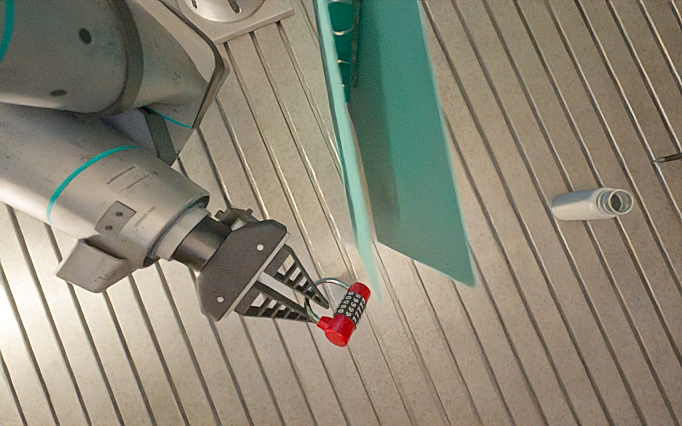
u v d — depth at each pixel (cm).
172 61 20.9
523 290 40.5
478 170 41.2
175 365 40.2
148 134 26.0
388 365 41.3
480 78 41.8
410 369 40.0
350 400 39.9
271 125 41.6
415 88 11.9
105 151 19.3
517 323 40.3
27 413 40.0
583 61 41.8
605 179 41.1
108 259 19.3
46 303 41.2
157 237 19.9
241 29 41.1
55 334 40.7
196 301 40.6
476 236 40.8
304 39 42.2
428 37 42.1
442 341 40.3
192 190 22.6
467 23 42.2
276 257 26.2
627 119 41.5
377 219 35.9
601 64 41.8
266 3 41.1
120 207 18.8
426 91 10.7
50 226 41.8
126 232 19.1
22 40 11.3
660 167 41.1
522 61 41.9
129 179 19.4
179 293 40.6
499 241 41.1
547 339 40.1
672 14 42.1
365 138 32.5
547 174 41.2
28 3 11.0
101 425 39.9
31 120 17.3
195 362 40.8
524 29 42.1
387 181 23.1
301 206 41.1
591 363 40.0
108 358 40.3
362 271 40.7
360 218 12.3
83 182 18.0
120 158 19.8
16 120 16.9
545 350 41.0
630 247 40.8
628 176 41.4
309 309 28.3
